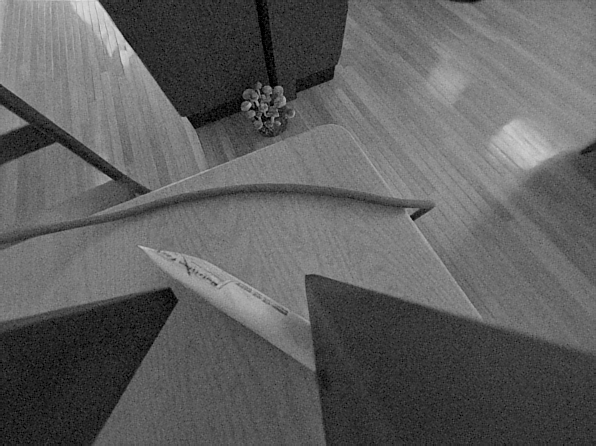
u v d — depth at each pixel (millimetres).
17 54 1525
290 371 105
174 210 141
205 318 116
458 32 1337
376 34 1376
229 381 104
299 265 123
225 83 1015
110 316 62
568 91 1115
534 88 1135
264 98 1000
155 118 1213
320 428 96
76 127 1222
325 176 144
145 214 141
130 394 105
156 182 1052
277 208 137
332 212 134
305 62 1080
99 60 1443
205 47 855
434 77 1206
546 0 1407
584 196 902
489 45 1278
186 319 116
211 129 1158
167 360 109
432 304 112
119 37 1529
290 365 105
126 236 136
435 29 1361
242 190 137
